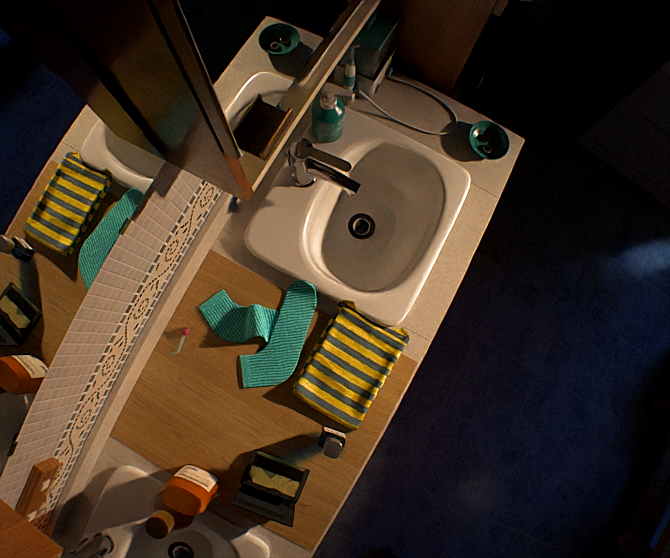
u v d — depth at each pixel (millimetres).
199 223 827
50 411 598
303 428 859
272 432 857
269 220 900
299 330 879
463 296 1772
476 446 1686
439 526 1637
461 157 947
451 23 770
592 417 1706
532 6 1476
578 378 1730
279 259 889
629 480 1664
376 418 864
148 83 330
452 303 1767
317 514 834
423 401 1710
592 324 1764
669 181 1630
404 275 905
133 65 306
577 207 1839
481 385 1722
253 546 806
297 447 854
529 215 1827
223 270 901
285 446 853
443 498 1654
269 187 914
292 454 851
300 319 883
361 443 857
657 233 1832
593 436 1694
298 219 901
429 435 1691
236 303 892
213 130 377
